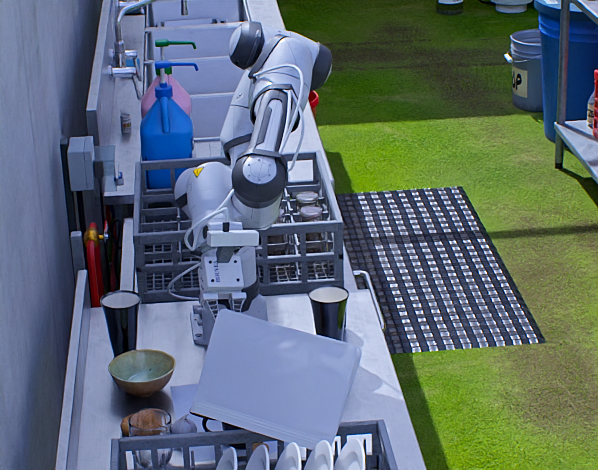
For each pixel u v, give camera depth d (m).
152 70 5.086
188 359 3.016
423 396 4.571
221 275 2.570
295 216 3.537
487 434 4.345
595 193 6.104
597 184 6.199
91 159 3.563
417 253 5.582
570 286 5.273
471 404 4.511
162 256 3.452
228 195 2.572
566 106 6.543
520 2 8.864
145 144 3.883
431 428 4.387
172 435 2.548
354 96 7.462
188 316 3.204
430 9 9.078
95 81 4.030
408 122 7.053
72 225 3.675
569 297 5.189
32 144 3.169
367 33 8.600
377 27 8.719
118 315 2.936
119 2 5.344
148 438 2.542
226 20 5.789
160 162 3.755
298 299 3.261
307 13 9.097
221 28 5.491
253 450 2.619
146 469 2.574
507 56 7.128
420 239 5.706
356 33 8.609
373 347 3.033
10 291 2.651
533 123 6.972
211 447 2.689
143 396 2.875
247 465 2.410
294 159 2.651
